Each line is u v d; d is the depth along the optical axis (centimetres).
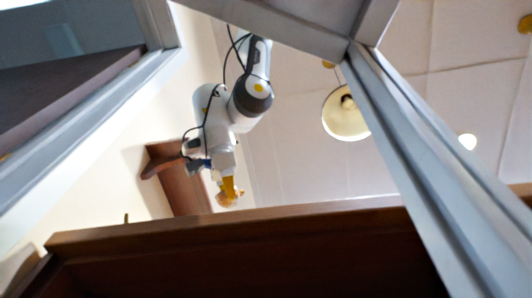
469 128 264.1
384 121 30.3
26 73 149.2
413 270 66.7
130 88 116.1
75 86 111.8
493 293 15.3
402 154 25.3
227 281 71.1
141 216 108.4
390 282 68.8
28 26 239.5
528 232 16.5
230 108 83.9
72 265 67.4
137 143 111.3
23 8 233.7
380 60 41.2
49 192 71.7
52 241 67.8
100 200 89.4
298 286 71.0
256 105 78.4
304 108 260.7
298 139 275.4
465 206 17.3
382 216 60.1
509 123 260.8
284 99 257.6
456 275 16.6
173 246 66.0
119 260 66.3
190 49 178.9
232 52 240.8
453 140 24.1
